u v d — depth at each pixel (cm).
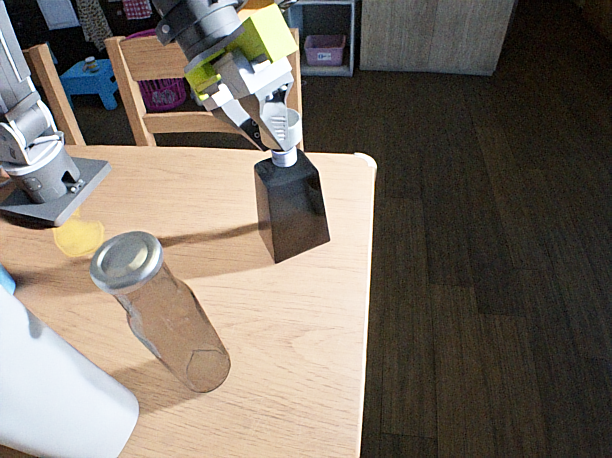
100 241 48.6
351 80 221.3
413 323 111.4
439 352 104.5
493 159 161.9
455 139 173.7
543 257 123.9
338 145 176.4
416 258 127.9
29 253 48.0
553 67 224.1
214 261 44.9
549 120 181.5
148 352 37.3
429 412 93.5
